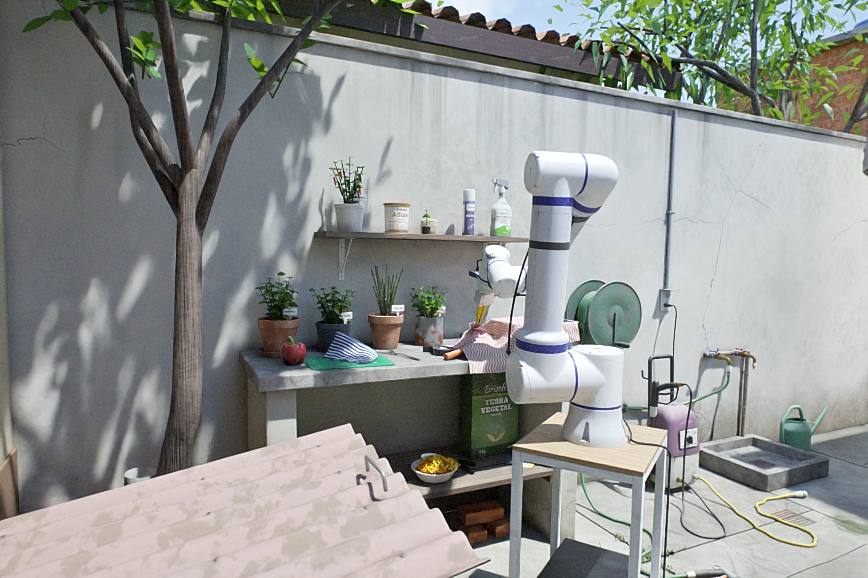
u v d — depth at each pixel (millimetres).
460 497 2732
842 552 2385
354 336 2435
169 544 1144
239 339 2227
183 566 1062
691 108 3189
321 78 2290
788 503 2858
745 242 3508
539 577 1736
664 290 3220
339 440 1534
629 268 3100
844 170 3911
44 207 1914
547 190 1563
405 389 2560
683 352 3338
